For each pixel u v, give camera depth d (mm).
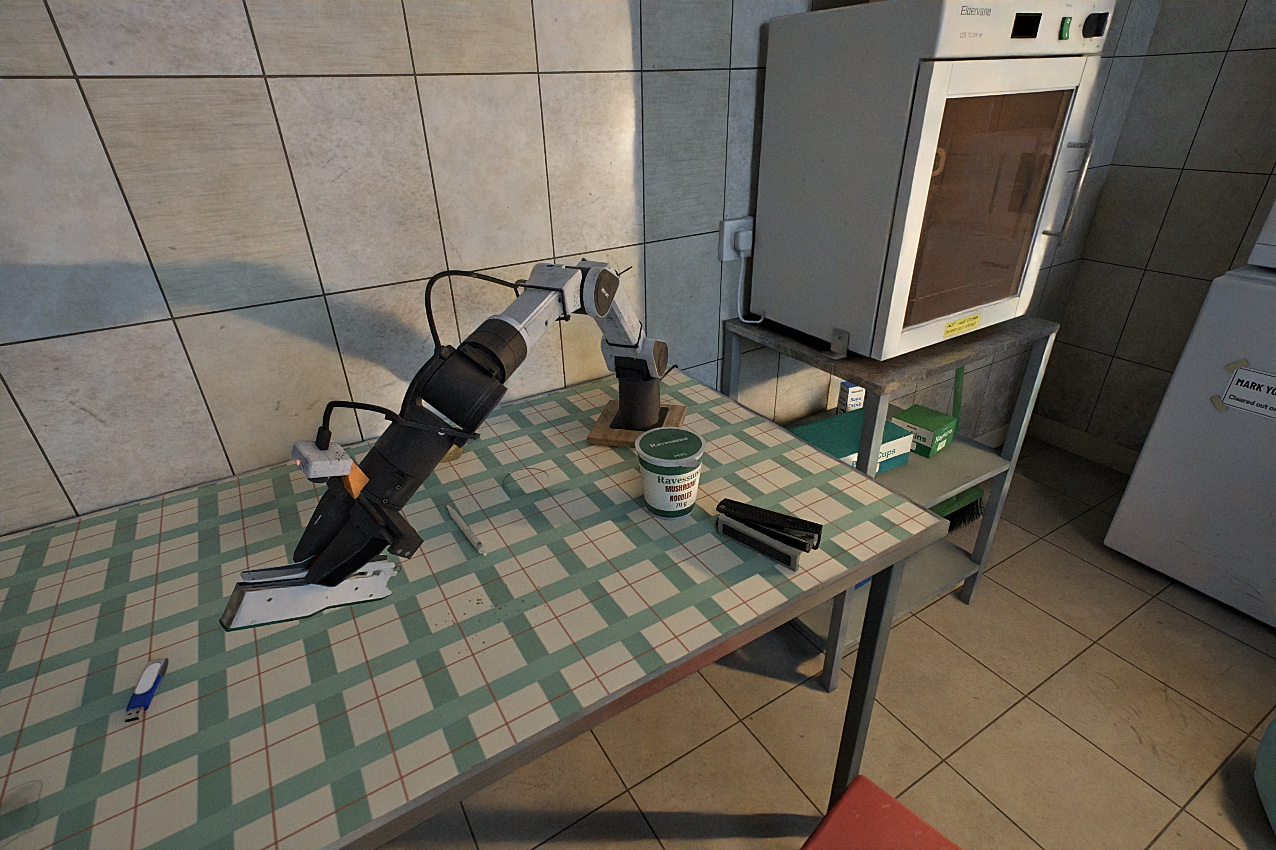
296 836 528
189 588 796
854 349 1216
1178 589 1775
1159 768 1328
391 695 646
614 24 1074
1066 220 1237
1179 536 1710
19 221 795
